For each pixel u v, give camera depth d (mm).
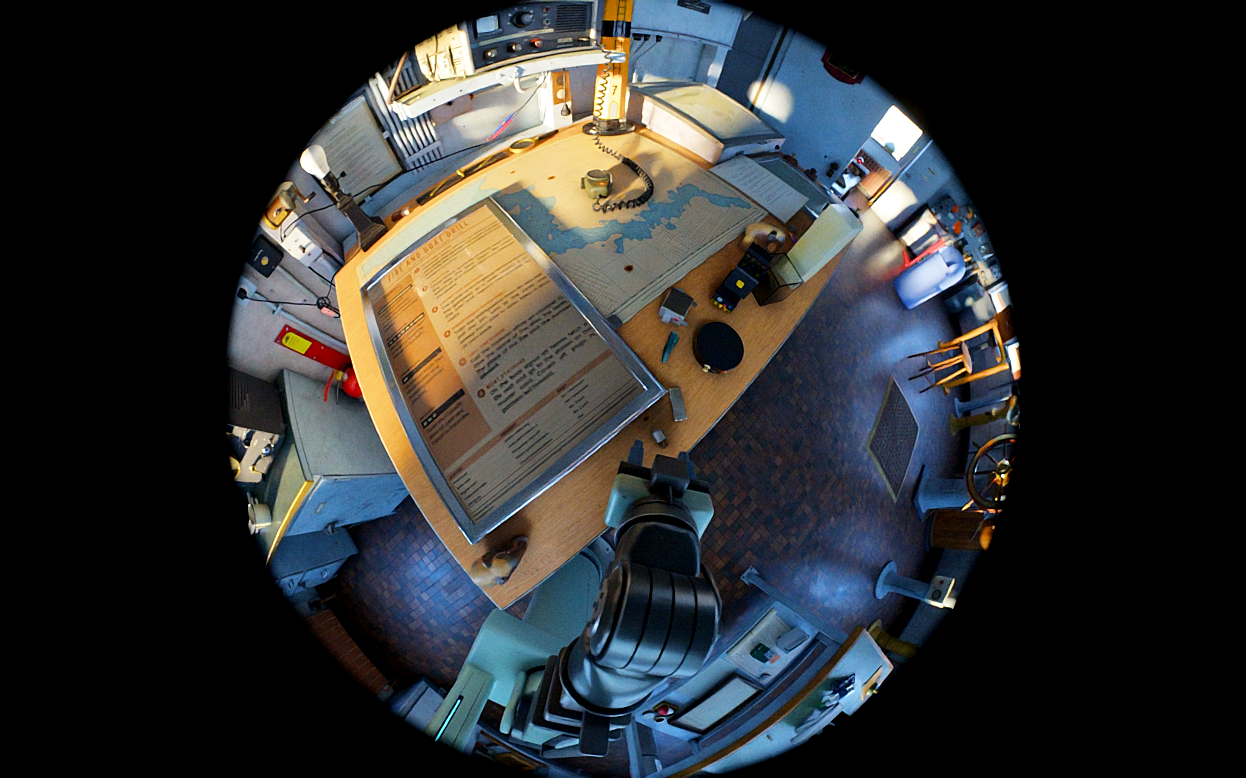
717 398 416
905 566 1255
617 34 279
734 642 837
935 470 1541
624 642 89
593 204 476
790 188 592
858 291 1931
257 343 309
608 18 229
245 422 235
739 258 504
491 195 493
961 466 1572
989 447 761
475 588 1072
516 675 347
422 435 348
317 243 321
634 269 461
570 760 657
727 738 358
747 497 1347
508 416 371
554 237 467
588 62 291
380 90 183
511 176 517
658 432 377
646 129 647
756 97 1007
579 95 581
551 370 394
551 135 590
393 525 1091
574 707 115
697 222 515
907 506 1412
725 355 407
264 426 313
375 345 366
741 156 614
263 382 353
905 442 1566
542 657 372
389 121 279
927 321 2113
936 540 1200
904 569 1247
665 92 581
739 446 1418
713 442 1411
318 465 468
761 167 607
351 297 399
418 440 340
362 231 395
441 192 493
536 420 374
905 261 2396
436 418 357
